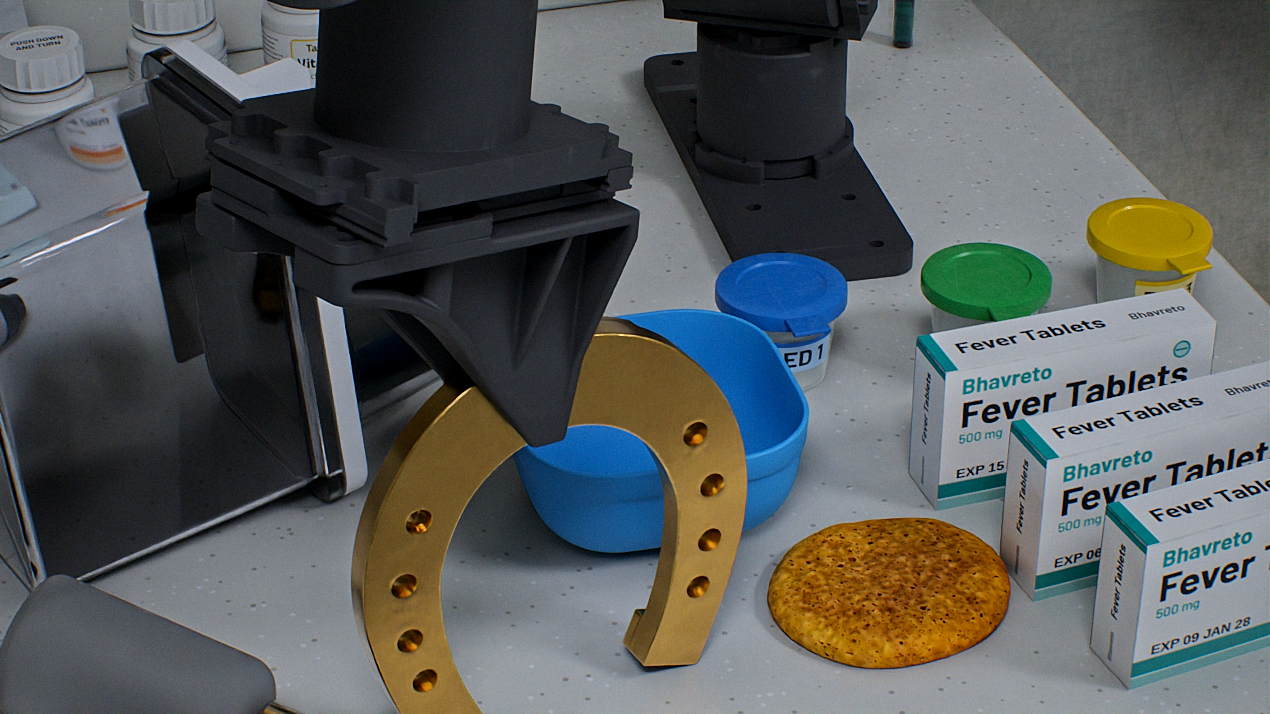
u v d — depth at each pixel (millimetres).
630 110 1195
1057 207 1115
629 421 793
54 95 1101
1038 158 1153
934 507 928
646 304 1050
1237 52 1439
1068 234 1095
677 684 848
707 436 812
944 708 835
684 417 804
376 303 681
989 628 862
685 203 1120
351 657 861
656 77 1200
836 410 984
